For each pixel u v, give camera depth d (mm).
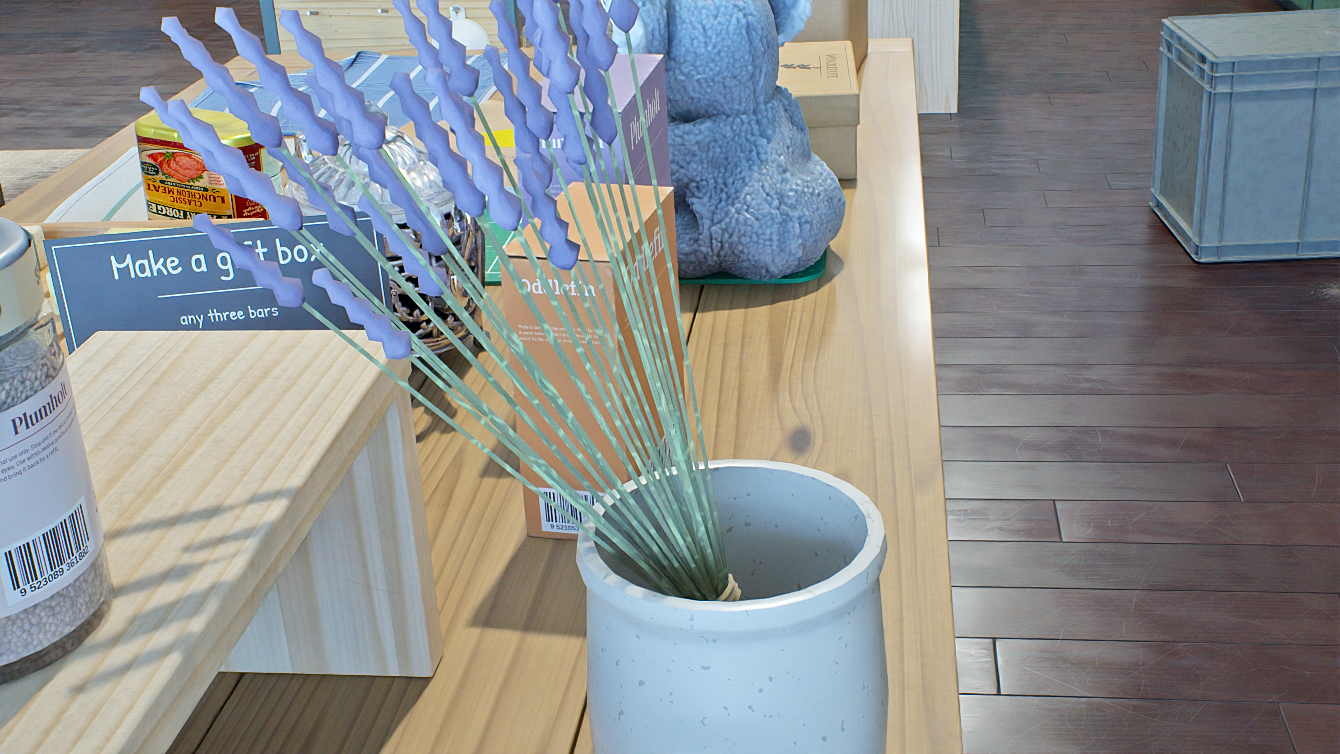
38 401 381
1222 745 1897
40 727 375
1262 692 1986
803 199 981
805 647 463
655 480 482
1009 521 2402
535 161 496
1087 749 1904
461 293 848
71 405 399
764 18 971
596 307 502
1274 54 3143
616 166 470
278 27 2826
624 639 473
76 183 1292
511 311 684
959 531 2384
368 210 433
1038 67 4897
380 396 558
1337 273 3235
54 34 6201
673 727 472
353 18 2803
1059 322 3083
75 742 369
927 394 845
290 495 476
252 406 534
